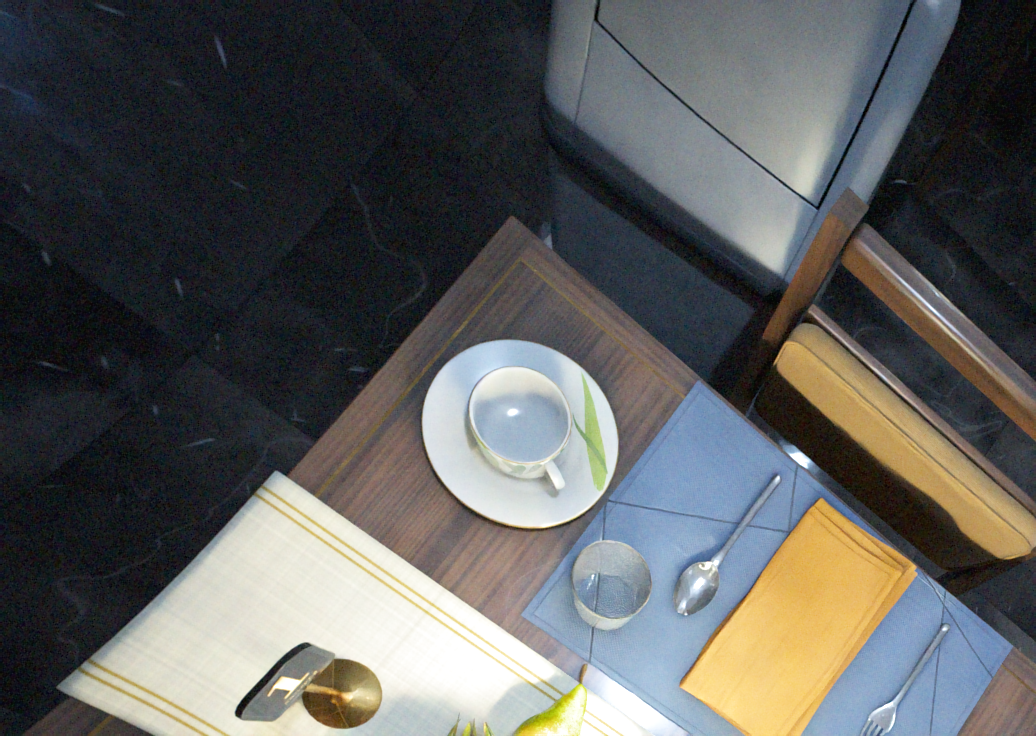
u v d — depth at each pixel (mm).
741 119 832
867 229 715
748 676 795
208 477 1325
